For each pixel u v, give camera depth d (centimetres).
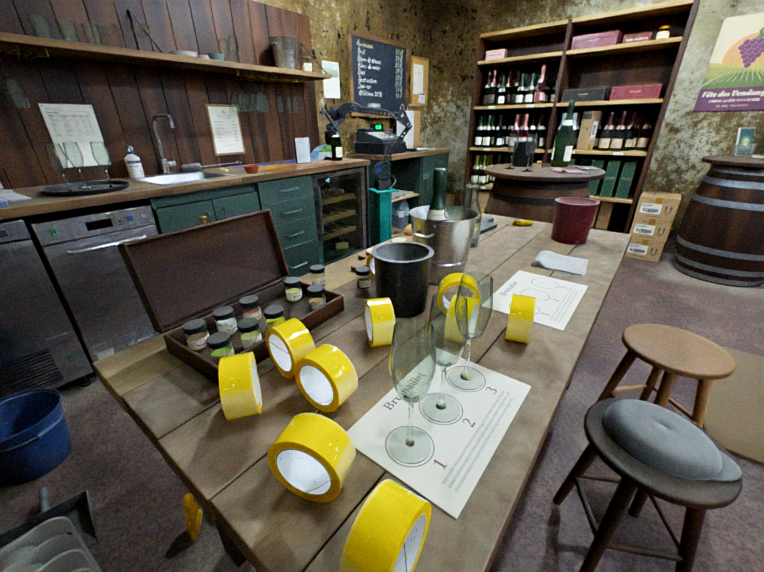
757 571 103.2
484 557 39.7
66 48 158.5
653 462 82.1
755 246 253.5
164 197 181.0
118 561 107.3
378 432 55.4
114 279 172.1
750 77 273.3
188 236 80.8
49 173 185.9
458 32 389.8
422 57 409.2
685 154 311.0
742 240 255.6
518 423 57.0
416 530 38.9
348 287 104.5
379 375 68.1
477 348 75.8
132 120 207.7
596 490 125.4
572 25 305.5
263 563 39.5
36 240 150.7
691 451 81.4
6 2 161.0
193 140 236.4
